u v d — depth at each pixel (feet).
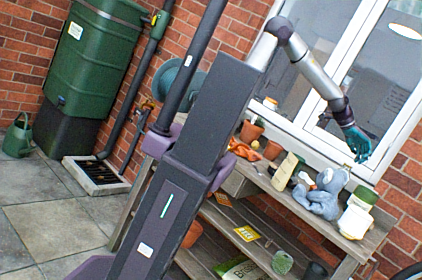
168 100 3.563
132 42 8.092
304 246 5.743
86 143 8.734
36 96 8.684
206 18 3.327
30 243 5.625
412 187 5.086
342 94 4.044
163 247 3.580
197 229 6.006
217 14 3.320
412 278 4.178
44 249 5.646
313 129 6.125
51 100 8.168
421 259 4.993
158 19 7.643
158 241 3.576
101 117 8.595
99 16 7.299
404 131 5.314
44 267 5.331
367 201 4.898
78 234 6.324
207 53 7.277
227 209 5.665
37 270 5.219
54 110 8.222
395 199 5.206
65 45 7.895
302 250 5.575
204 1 7.372
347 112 4.076
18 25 7.531
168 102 3.565
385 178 5.291
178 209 3.458
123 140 8.655
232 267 5.463
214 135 3.299
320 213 4.332
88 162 8.333
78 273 4.436
